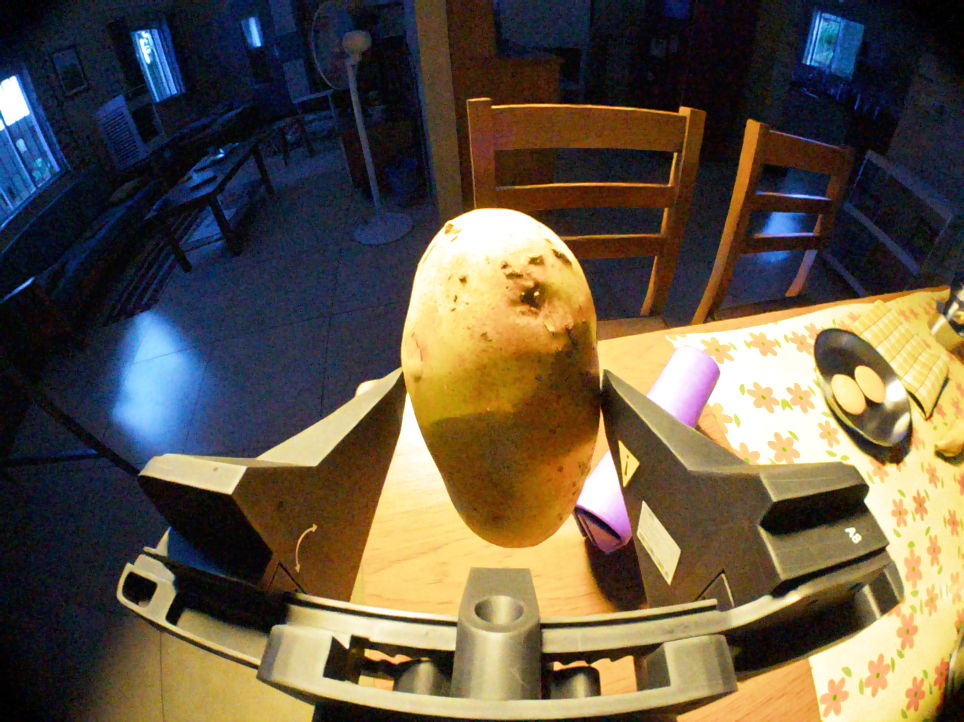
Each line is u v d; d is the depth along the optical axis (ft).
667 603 0.247
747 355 1.174
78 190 5.815
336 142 10.265
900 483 0.781
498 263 0.327
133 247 7.671
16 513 2.910
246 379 4.408
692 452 0.248
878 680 0.434
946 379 1.003
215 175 5.540
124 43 6.245
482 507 0.366
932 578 0.545
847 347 1.154
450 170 5.016
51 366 4.962
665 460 0.263
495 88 4.204
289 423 3.975
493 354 0.324
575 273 0.352
